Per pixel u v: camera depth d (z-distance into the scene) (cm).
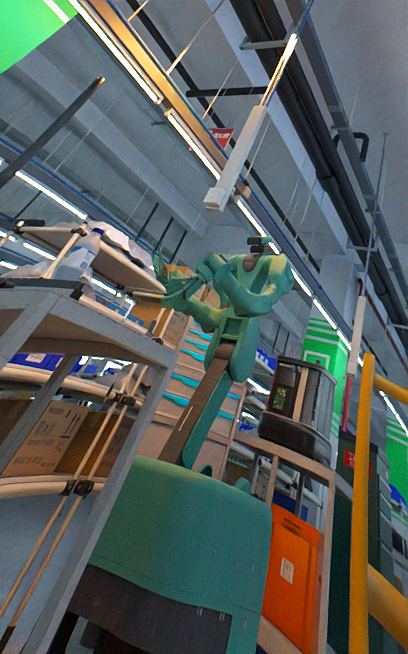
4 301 125.8
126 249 322.9
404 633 268.1
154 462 175.8
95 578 167.6
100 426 329.9
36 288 135.1
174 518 163.0
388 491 498.1
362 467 256.1
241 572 178.2
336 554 455.2
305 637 323.2
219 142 421.2
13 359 257.7
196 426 185.3
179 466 170.9
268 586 334.7
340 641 438.8
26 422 172.2
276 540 341.4
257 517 185.5
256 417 586.8
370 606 258.9
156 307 373.0
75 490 304.3
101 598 163.9
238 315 196.2
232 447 440.6
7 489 266.3
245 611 179.9
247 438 365.6
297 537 338.8
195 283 175.8
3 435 283.2
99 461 307.9
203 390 196.1
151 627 156.1
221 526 170.5
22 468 279.5
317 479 392.0
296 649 319.7
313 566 331.7
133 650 172.1
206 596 166.2
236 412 308.9
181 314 378.9
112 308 311.2
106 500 147.8
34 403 175.3
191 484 166.1
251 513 182.8
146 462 177.3
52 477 285.5
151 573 159.2
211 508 166.9
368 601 251.0
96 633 163.4
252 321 213.7
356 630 236.3
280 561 337.0
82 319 131.3
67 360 181.1
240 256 241.4
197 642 164.4
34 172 513.9
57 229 286.2
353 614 238.2
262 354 508.7
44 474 291.0
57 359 276.8
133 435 154.3
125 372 352.3
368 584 243.0
